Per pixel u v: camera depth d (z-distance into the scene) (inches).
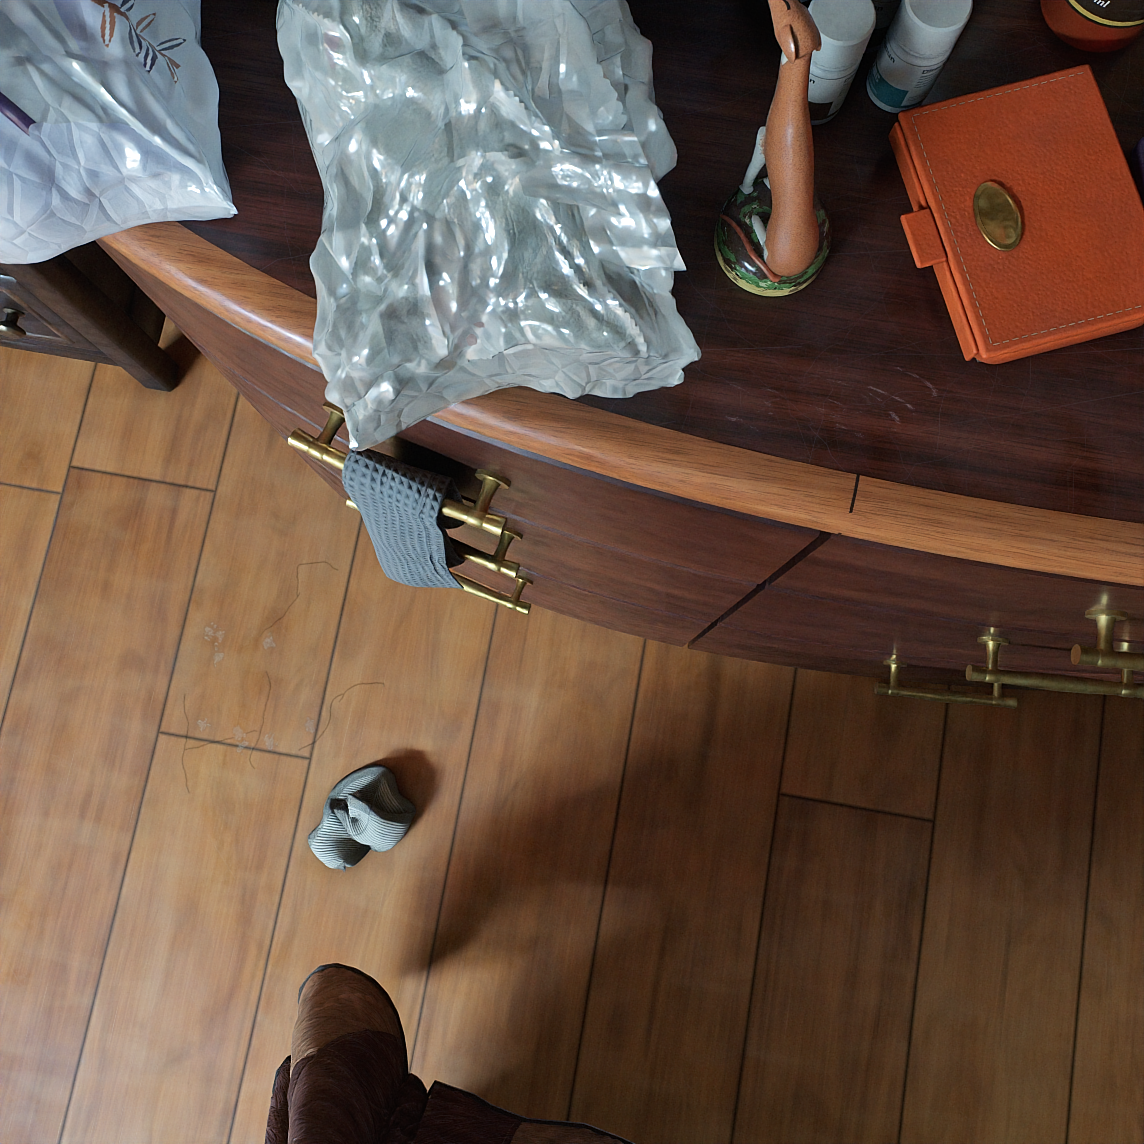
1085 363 19.75
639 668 50.98
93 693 50.65
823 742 50.44
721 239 19.51
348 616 51.33
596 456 19.61
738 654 45.10
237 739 50.32
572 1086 47.83
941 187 19.31
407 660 50.99
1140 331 19.86
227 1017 48.25
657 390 19.62
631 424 19.50
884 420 19.54
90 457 52.58
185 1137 47.40
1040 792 50.10
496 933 48.91
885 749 50.40
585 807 49.88
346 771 50.10
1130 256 19.10
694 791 50.02
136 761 50.13
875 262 20.06
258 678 50.81
